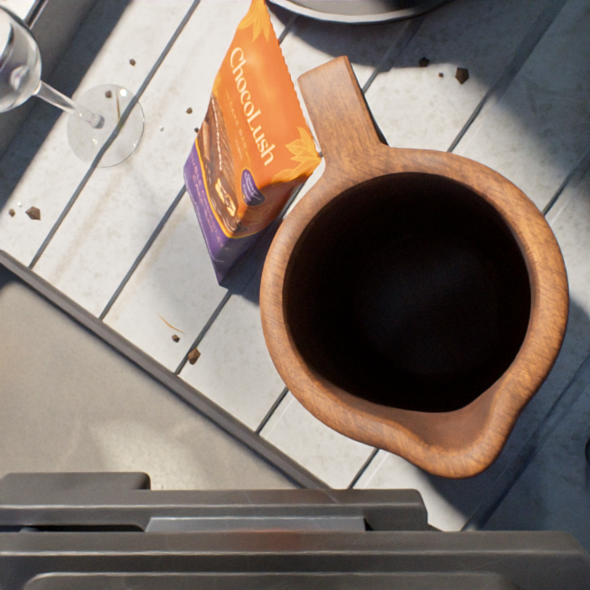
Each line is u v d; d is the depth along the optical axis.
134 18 0.467
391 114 0.419
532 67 0.400
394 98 0.419
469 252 0.392
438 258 0.397
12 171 0.485
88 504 0.130
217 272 0.434
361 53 0.426
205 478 0.432
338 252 0.363
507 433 0.223
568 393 0.388
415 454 0.229
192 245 0.447
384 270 0.404
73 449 0.456
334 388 0.255
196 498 0.132
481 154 0.404
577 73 0.393
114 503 0.130
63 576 0.112
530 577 0.110
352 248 0.378
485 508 0.396
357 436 0.235
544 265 0.225
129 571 0.113
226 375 0.436
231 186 0.329
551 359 0.222
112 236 0.462
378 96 0.422
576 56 0.394
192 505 0.129
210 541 0.115
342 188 0.249
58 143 0.477
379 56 0.423
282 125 0.273
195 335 0.443
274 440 0.426
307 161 0.267
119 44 0.469
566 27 0.396
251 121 0.285
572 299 0.387
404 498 0.130
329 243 0.313
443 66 0.413
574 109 0.393
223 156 0.330
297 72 0.436
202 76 0.452
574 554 0.109
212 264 0.441
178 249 0.450
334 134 0.251
